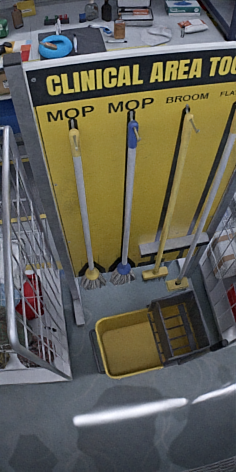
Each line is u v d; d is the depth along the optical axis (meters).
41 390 1.942
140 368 1.909
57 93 0.925
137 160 1.204
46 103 0.945
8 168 1.100
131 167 1.153
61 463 1.644
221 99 1.037
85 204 1.284
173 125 1.095
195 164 1.280
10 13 2.710
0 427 1.781
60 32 2.502
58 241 1.550
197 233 1.592
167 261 2.008
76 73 0.885
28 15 2.659
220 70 0.946
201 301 2.259
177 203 1.482
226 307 2.066
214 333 2.121
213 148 1.223
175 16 2.610
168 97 0.999
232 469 1.548
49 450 1.698
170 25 2.536
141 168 1.243
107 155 1.157
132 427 1.785
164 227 1.496
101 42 2.420
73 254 1.711
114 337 2.032
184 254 1.969
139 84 0.945
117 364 1.930
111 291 2.334
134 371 1.899
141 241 1.718
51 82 0.894
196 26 2.442
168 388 1.927
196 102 1.032
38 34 2.509
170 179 1.329
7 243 0.951
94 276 1.811
